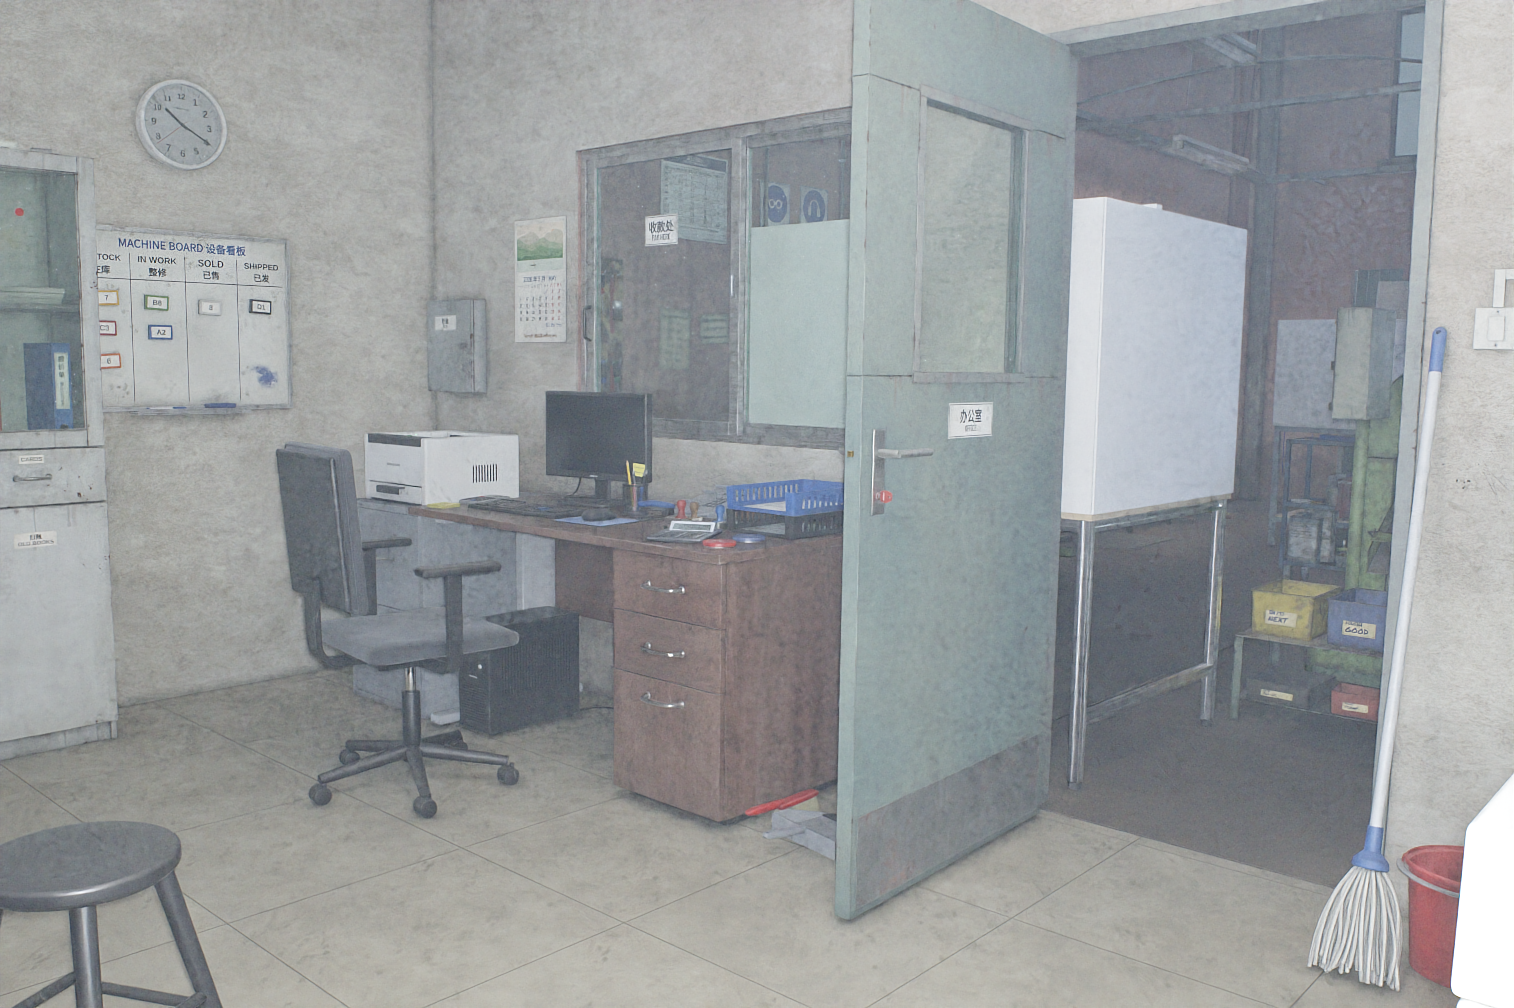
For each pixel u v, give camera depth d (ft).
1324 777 12.072
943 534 9.268
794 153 12.548
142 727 13.166
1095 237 11.036
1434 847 8.370
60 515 12.109
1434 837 8.770
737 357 13.087
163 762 12.034
